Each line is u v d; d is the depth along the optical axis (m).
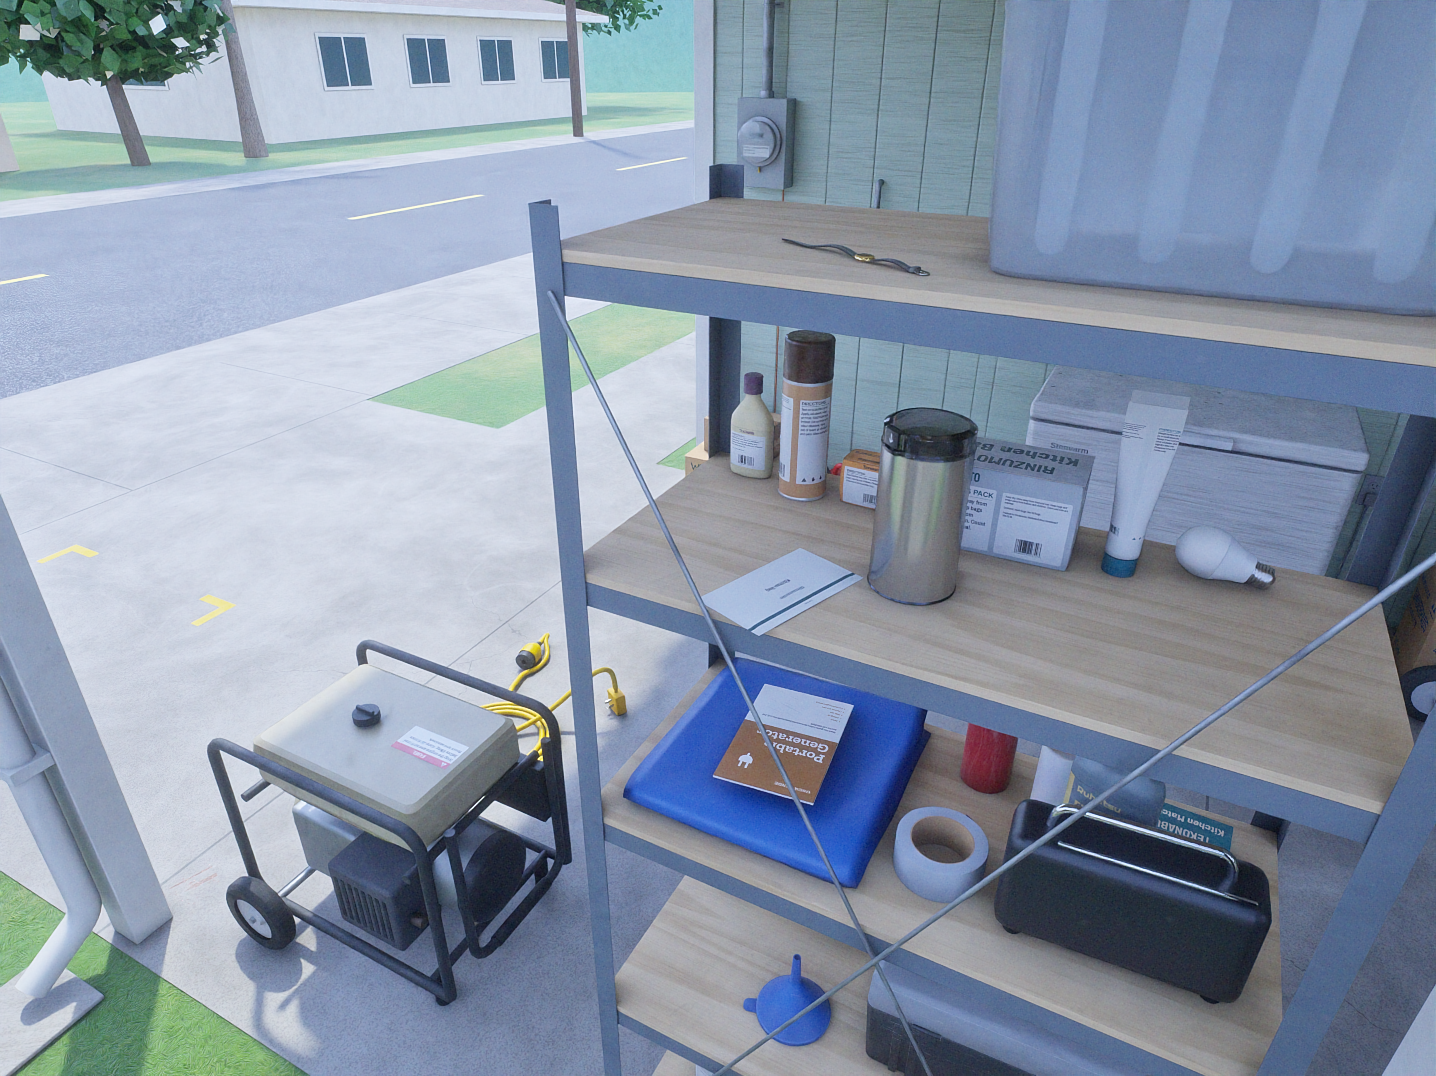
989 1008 1.214
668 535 0.946
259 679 2.983
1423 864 2.322
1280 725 0.809
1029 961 1.028
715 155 3.726
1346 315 0.660
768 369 4.026
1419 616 2.959
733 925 1.539
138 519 3.993
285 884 2.252
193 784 2.556
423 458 4.603
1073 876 0.970
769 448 1.248
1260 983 1.005
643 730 2.767
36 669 1.759
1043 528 1.033
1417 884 2.266
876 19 3.235
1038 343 0.700
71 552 3.730
